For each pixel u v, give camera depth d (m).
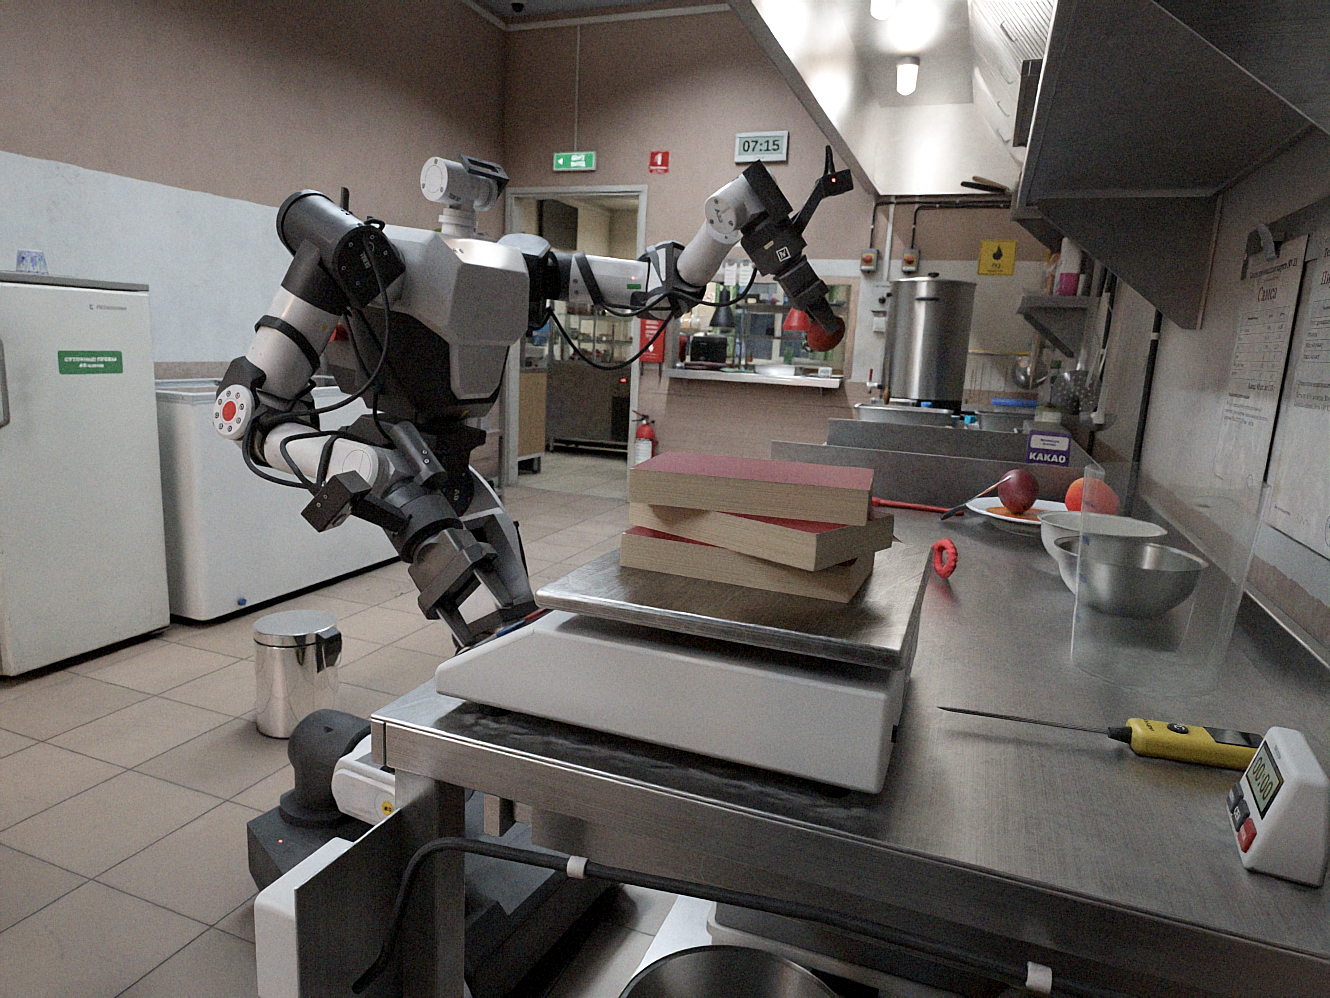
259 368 1.185
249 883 1.714
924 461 1.665
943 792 0.559
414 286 1.257
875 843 0.500
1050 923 0.470
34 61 3.009
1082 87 0.801
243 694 2.575
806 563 0.564
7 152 2.961
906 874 0.496
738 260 5.379
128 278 3.426
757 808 0.528
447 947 0.674
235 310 3.928
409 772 0.640
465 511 1.489
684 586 0.600
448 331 1.291
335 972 0.598
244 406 1.157
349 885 0.602
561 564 4.210
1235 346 1.063
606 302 1.580
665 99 5.389
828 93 3.521
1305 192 0.894
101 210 3.293
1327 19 0.478
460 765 0.606
